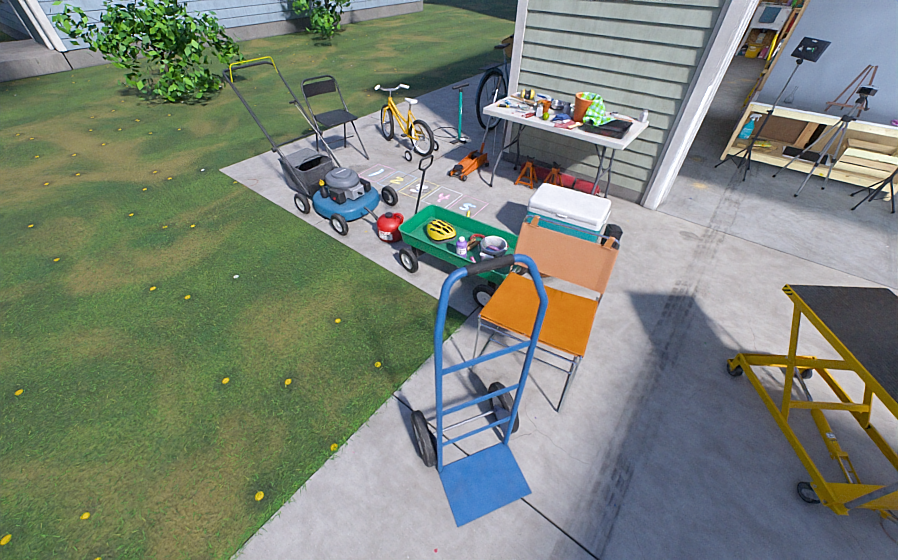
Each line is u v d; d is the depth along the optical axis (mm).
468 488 1630
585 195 2779
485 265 958
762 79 3967
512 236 2472
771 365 1989
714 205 3388
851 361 1407
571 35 3020
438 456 1545
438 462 1590
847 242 2977
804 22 3480
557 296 1900
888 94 3393
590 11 2846
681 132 2866
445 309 963
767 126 4171
